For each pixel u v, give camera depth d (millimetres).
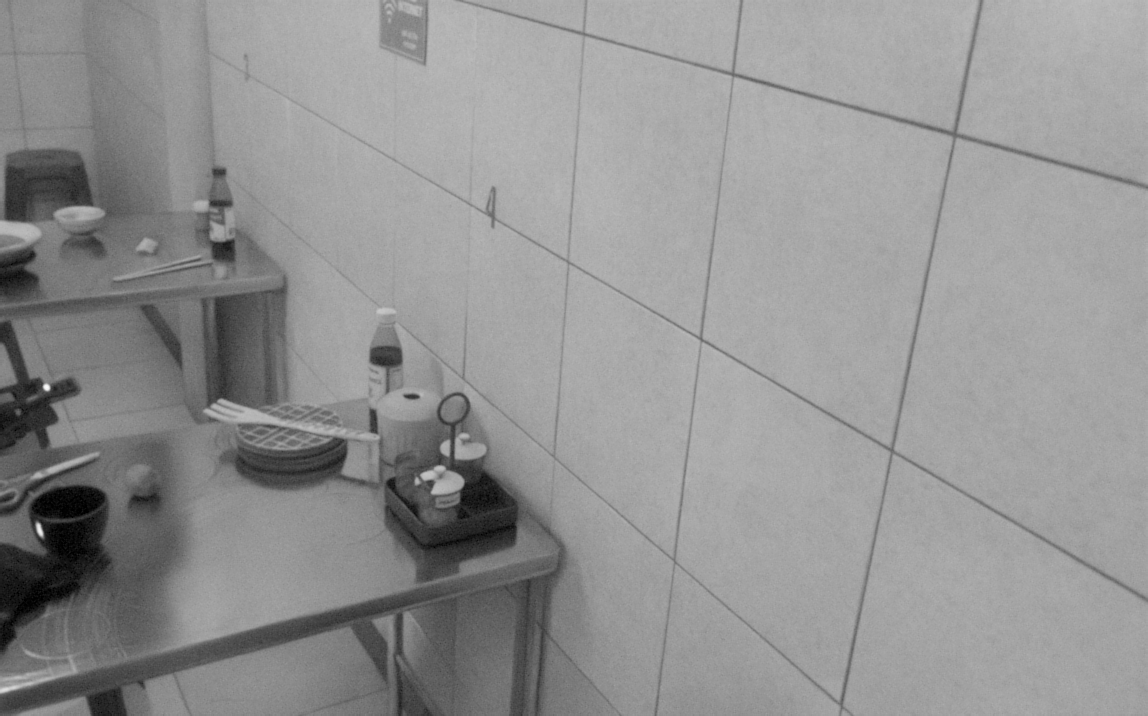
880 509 1107
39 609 1427
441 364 1979
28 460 1771
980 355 974
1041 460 936
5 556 1438
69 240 2780
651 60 1322
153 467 1779
